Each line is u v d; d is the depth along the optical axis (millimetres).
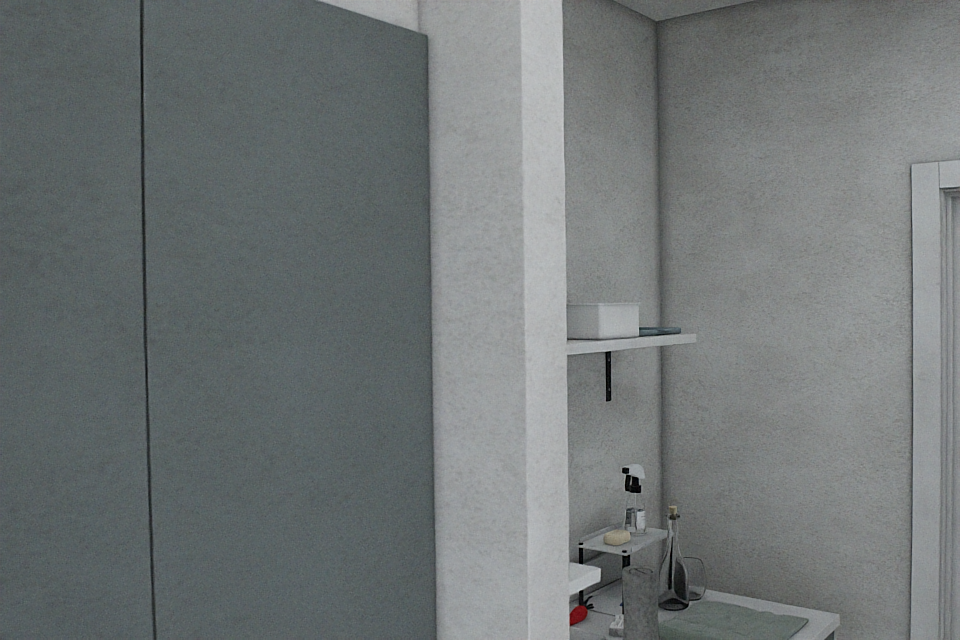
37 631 850
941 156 2366
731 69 2726
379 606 1210
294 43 1096
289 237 1092
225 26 1018
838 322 2547
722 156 2752
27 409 845
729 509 2764
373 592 1201
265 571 1063
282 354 1084
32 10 845
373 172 1201
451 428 1278
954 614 2426
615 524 2584
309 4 1114
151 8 944
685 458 2853
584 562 2525
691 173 2817
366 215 1192
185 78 978
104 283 906
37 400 852
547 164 1234
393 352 1231
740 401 2735
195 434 989
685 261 2837
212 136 1006
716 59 2755
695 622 2258
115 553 914
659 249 2888
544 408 1229
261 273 1059
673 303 2866
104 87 904
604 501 2628
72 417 879
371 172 1198
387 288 1222
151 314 947
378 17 1235
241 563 1036
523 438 1201
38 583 851
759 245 2687
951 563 2419
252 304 1049
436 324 1291
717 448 2785
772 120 2651
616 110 2679
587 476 2555
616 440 2680
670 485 2887
